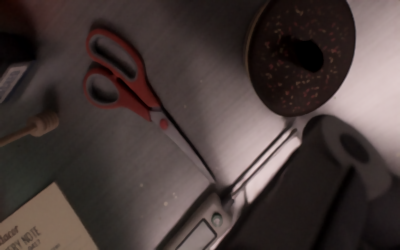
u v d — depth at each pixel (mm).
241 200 323
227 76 286
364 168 77
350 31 195
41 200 349
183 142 303
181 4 273
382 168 81
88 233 356
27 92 317
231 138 304
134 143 319
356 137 86
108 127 318
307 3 193
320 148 79
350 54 199
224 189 322
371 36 264
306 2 193
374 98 277
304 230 56
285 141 286
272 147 301
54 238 362
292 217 59
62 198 346
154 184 331
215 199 308
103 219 351
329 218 58
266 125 296
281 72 207
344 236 60
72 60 302
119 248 360
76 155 332
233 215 329
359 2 258
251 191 318
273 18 198
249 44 211
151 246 354
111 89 305
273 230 55
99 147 326
